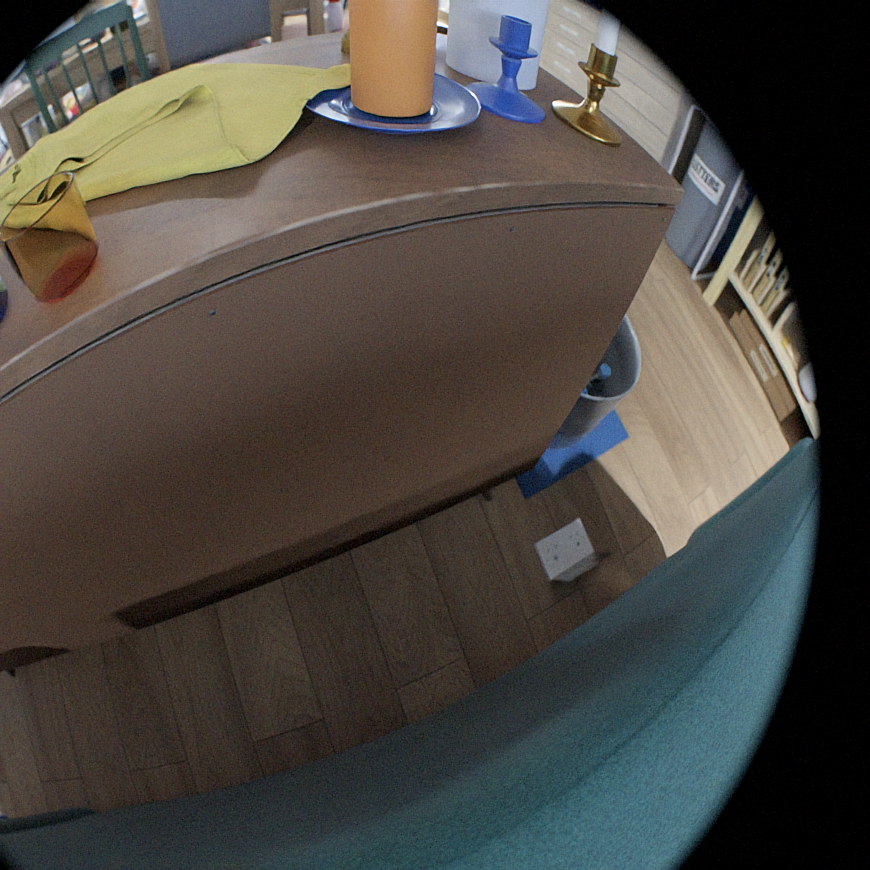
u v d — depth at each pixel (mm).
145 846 282
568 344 456
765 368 1080
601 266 350
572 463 1016
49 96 903
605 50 225
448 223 265
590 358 507
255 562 636
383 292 299
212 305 253
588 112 293
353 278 279
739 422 1056
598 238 315
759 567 202
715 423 1056
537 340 425
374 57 231
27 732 788
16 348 213
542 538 955
